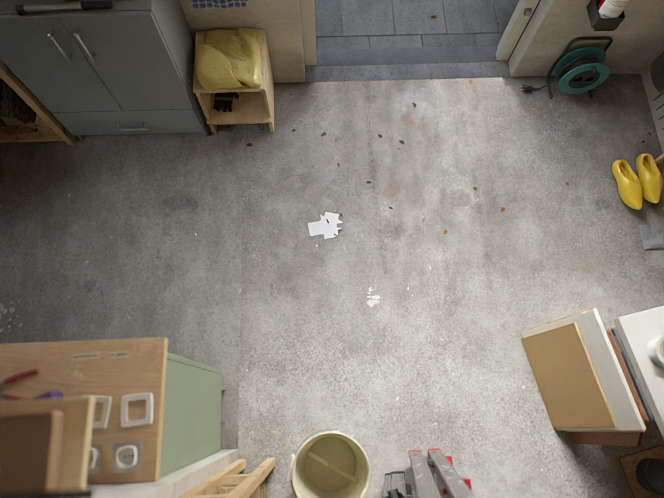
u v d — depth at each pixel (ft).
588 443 6.611
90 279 7.529
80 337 7.255
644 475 6.556
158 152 8.218
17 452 2.839
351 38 8.999
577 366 6.314
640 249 7.806
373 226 7.864
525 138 8.401
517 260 7.721
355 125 8.432
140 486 3.798
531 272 7.664
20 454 2.836
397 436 6.894
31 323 7.308
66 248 7.676
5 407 2.923
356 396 7.053
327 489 6.661
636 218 7.972
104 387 4.220
